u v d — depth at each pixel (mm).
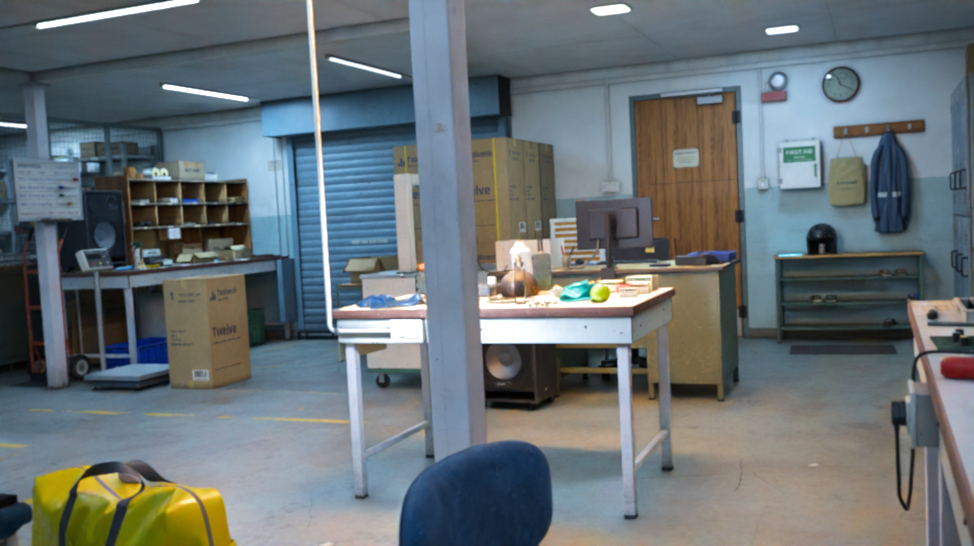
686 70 7801
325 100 8761
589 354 7354
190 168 8710
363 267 7533
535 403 5304
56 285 7019
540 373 5347
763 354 6908
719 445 4344
